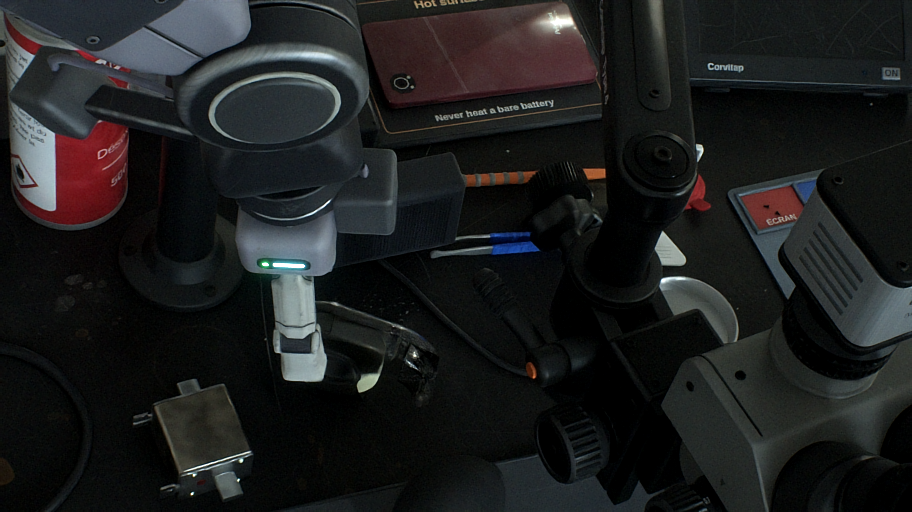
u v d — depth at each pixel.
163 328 1.101
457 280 1.160
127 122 0.619
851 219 0.731
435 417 1.096
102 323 1.096
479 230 1.187
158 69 0.510
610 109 0.936
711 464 0.828
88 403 1.062
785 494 0.787
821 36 1.302
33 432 1.045
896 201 0.741
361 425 1.084
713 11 1.289
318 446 1.070
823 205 0.743
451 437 1.089
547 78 1.258
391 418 1.090
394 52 1.249
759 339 0.829
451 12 1.292
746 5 1.294
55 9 0.476
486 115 1.240
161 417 1.031
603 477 1.002
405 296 1.145
